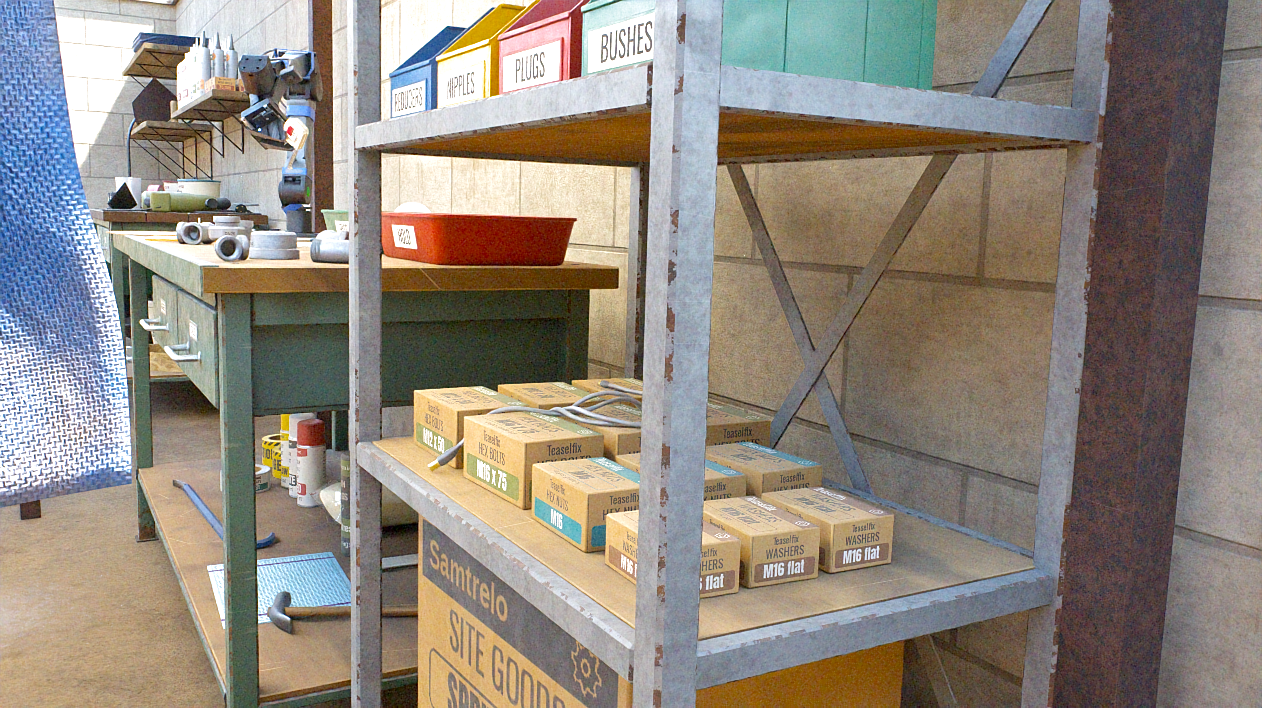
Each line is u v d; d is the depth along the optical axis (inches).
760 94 26.94
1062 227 34.90
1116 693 33.89
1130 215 32.72
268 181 174.31
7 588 94.32
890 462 49.31
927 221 46.66
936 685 42.82
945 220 45.74
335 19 133.06
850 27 30.69
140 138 259.89
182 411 176.93
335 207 136.83
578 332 65.35
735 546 32.52
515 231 60.91
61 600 91.88
